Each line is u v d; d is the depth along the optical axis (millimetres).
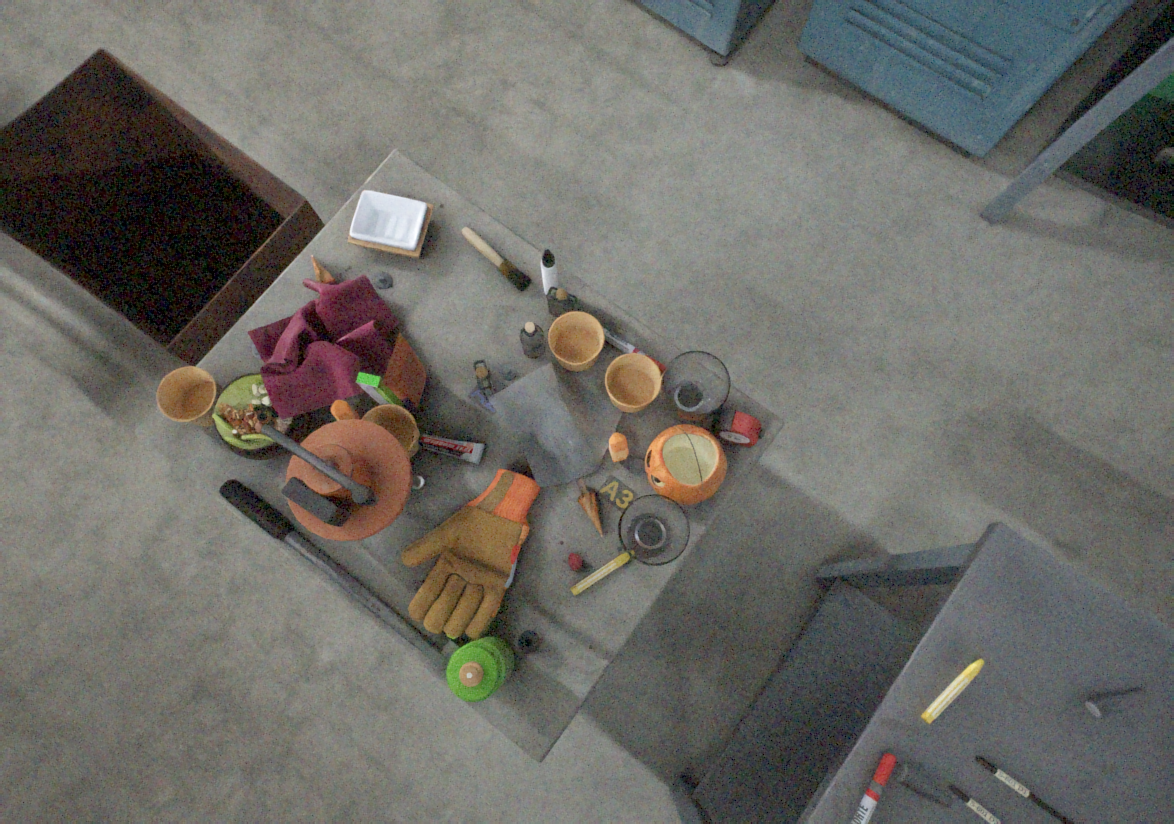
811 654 1582
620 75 2127
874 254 1997
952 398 1908
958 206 2024
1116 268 1978
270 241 1571
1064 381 1914
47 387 1941
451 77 2132
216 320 1585
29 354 1961
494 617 1119
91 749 1751
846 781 972
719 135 2081
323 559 1116
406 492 1046
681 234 2018
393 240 1232
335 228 1263
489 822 1702
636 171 2061
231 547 1846
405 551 1104
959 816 963
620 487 1160
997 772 966
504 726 1085
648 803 1707
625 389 1188
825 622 1596
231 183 2036
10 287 2001
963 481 1861
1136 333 1939
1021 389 1911
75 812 1725
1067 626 1012
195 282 1980
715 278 1989
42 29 2158
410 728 1748
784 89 2110
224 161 1826
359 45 2157
